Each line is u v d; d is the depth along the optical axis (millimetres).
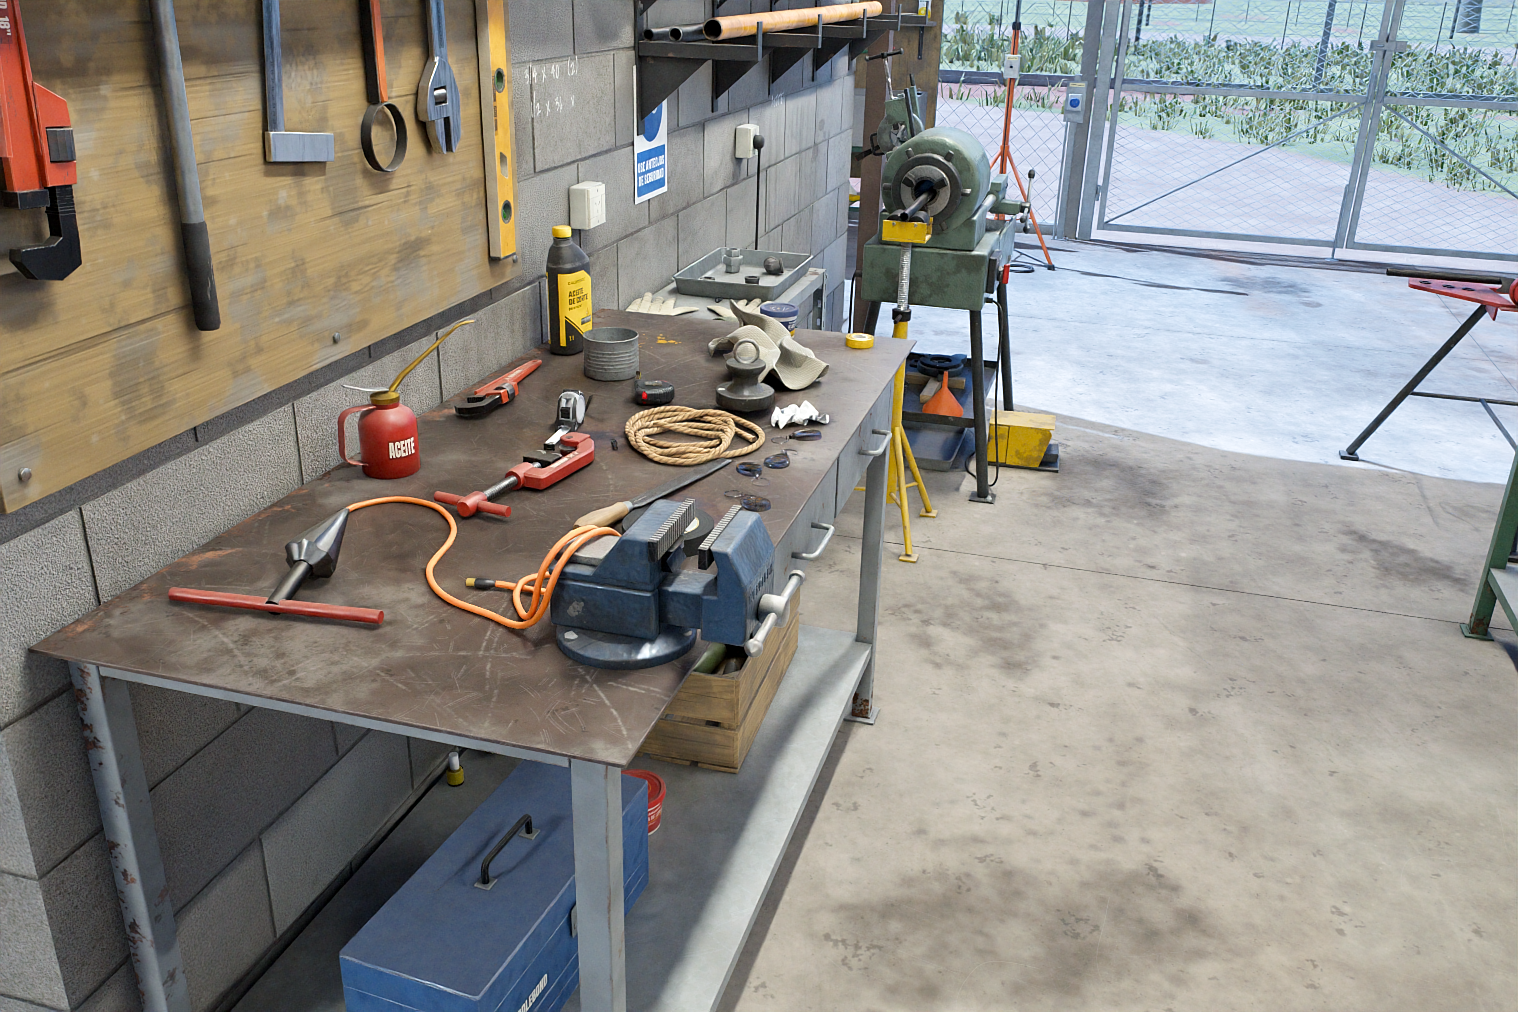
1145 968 2230
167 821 1672
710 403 2233
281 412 1787
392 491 1835
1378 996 2183
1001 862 2484
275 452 1786
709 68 3301
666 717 2559
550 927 1762
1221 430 4860
